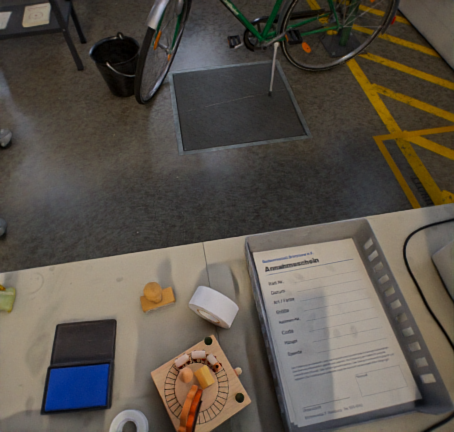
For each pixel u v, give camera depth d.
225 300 0.513
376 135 1.841
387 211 1.573
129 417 0.481
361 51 2.056
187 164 1.748
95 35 2.438
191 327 0.567
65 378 0.514
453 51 2.109
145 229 1.542
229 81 2.118
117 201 1.629
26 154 1.808
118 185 1.682
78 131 1.896
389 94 2.027
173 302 0.579
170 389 0.473
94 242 1.509
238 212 1.583
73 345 0.550
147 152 1.799
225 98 2.029
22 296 0.600
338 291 0.588
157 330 0.565
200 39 2.381
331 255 0.626
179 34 1.818
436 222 0.664
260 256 0.627
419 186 1.649
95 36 2.431
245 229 1.533
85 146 1.832
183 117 1.944
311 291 0.589
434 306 0.578
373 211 1.574
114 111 1.981
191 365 0.485
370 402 0.495
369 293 0.585
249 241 0.599
